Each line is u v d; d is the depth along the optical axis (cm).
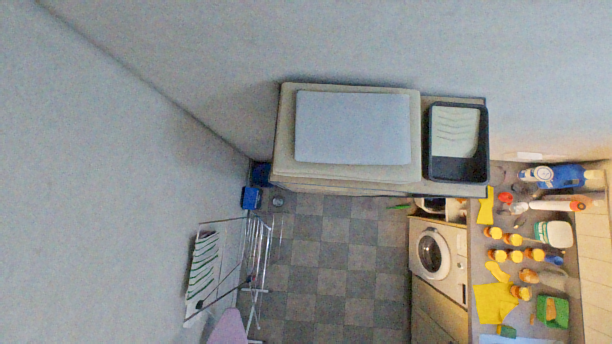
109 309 68.9
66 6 44.3
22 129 43.6
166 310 100.8
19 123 43.1
